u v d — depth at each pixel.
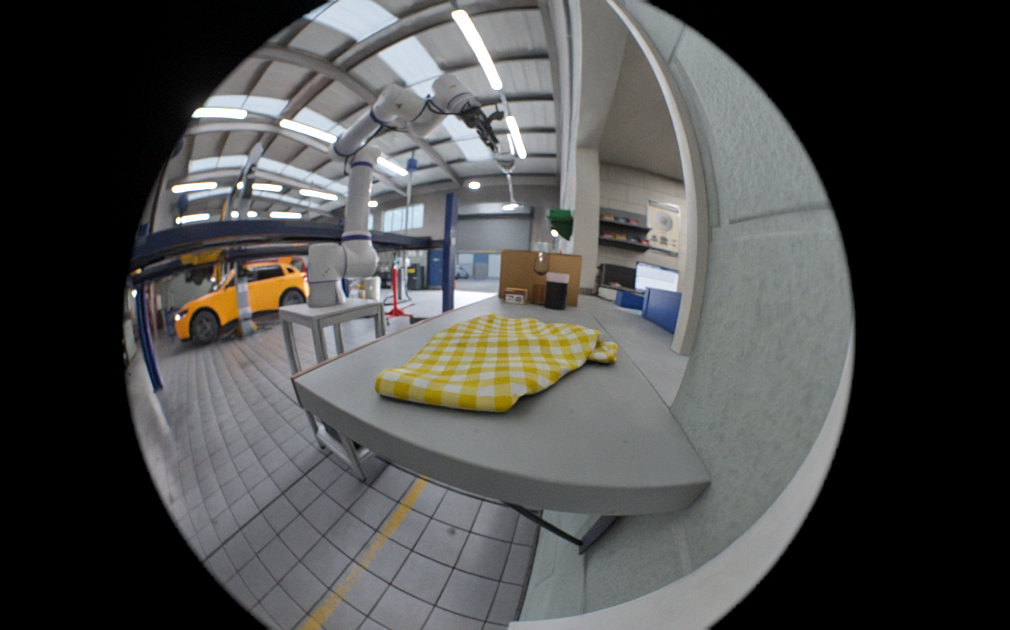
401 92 0.343
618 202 1.834
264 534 0.323
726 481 0.059
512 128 3.369
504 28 1.192
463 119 0.459
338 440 0.956
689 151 0.093
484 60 1.433
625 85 0.572
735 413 0.073
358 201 0.809
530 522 0.768
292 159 4.371
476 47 1.151
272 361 1.943
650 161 1.386
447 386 0.177
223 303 2.238
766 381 0.051
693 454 0.099
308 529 0.496
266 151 3.175
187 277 2.676
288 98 1.533
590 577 0.153
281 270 3.755
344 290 4.230
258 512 0.408
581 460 0.116
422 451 0.126
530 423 0.154
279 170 4.750
